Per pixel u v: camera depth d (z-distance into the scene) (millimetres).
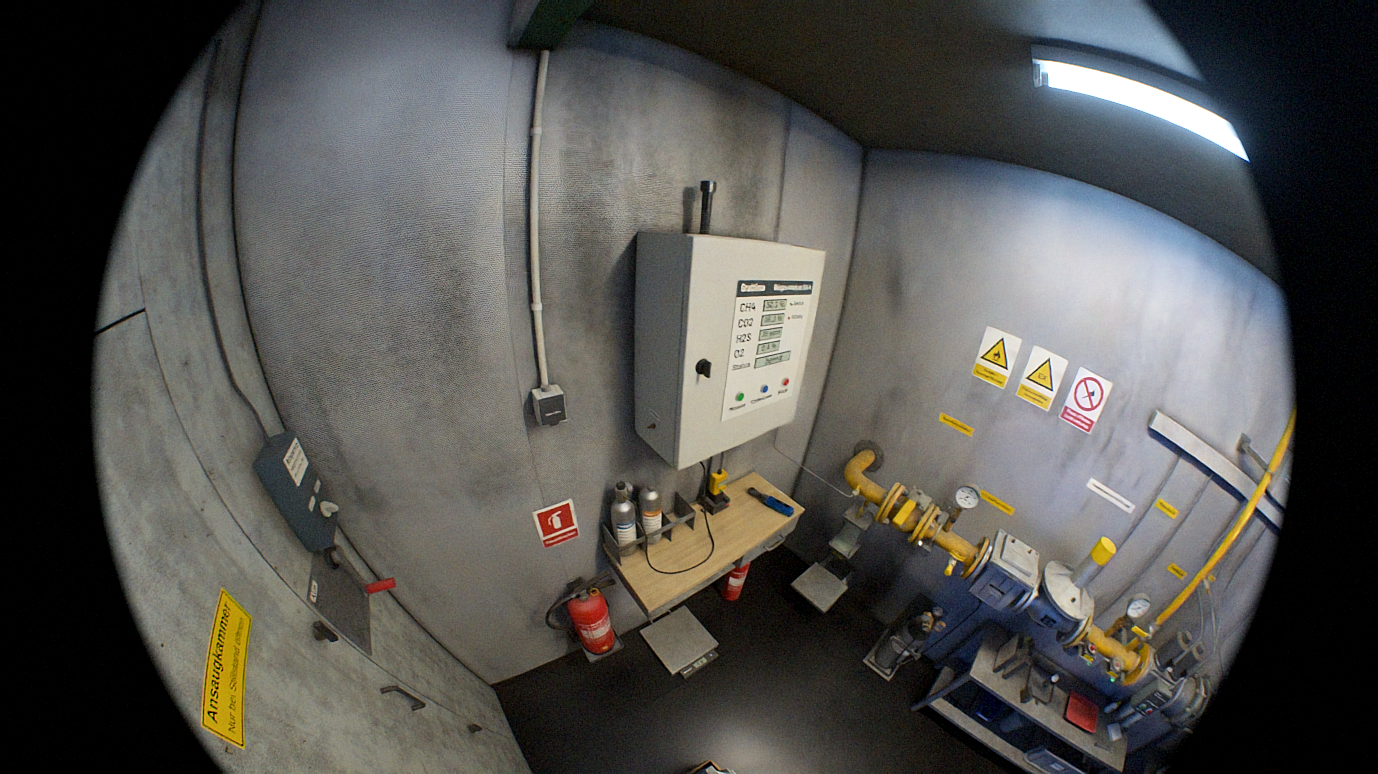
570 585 1104
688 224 818
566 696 1155
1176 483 349
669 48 545
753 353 841
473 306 589
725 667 1384
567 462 894
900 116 716
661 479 1169
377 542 592
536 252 607
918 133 792
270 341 315
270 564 225
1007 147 594
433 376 586
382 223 404
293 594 251
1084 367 668
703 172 770
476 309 596
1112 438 594
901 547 1428
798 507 1351
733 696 1240
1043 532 837
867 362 1426
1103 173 370
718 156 772
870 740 954
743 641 1521
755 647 1488
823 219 1134
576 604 1008
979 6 170
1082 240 569
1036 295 771
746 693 1254
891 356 1323
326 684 213
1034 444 867
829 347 1532
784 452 1674
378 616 518
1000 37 210
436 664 694
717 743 1021
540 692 1143
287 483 304
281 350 338
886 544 1501
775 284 786
